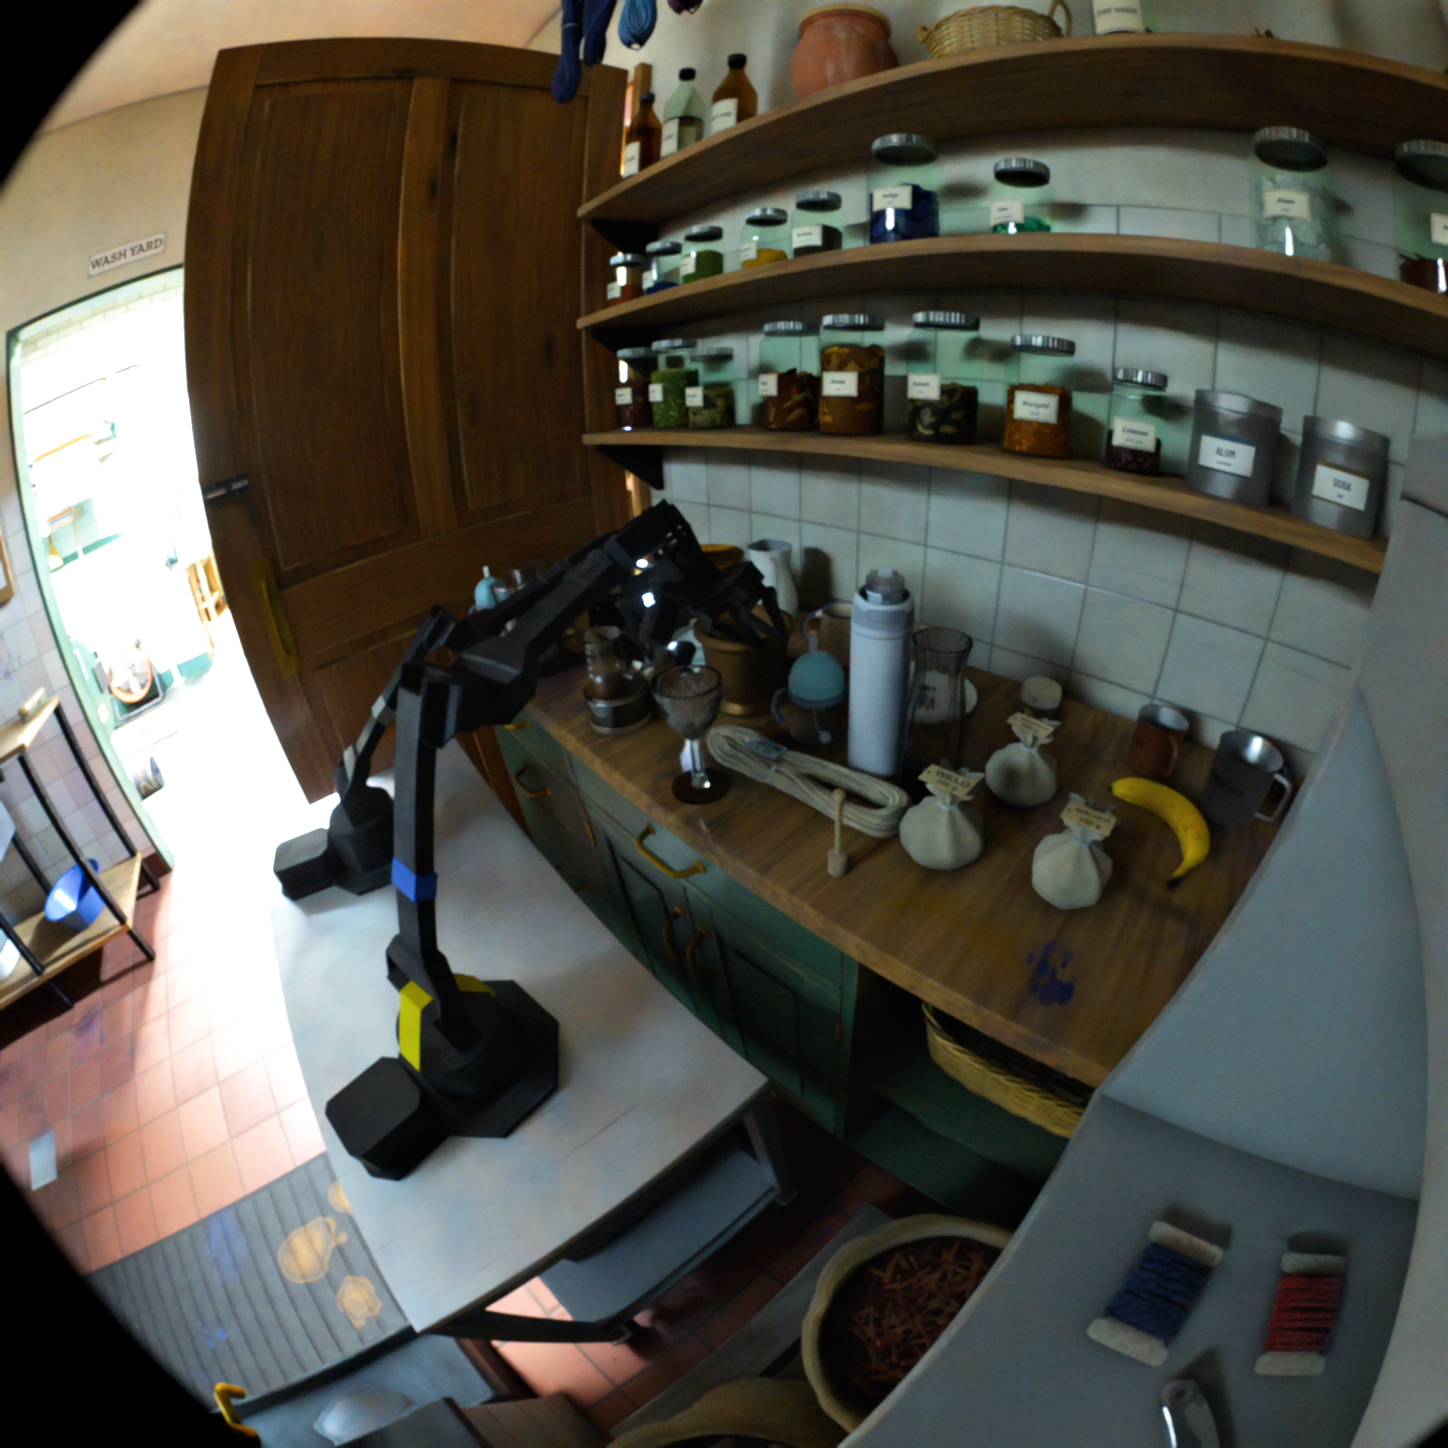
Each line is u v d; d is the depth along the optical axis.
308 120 0.419
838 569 1.163
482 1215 0.304
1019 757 0.660
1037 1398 0.095
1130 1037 0.390
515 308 1.017
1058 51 0.357
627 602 0.895
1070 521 0.830
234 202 0.399
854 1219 0.730
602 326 1.093
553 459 1.252
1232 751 0.659
